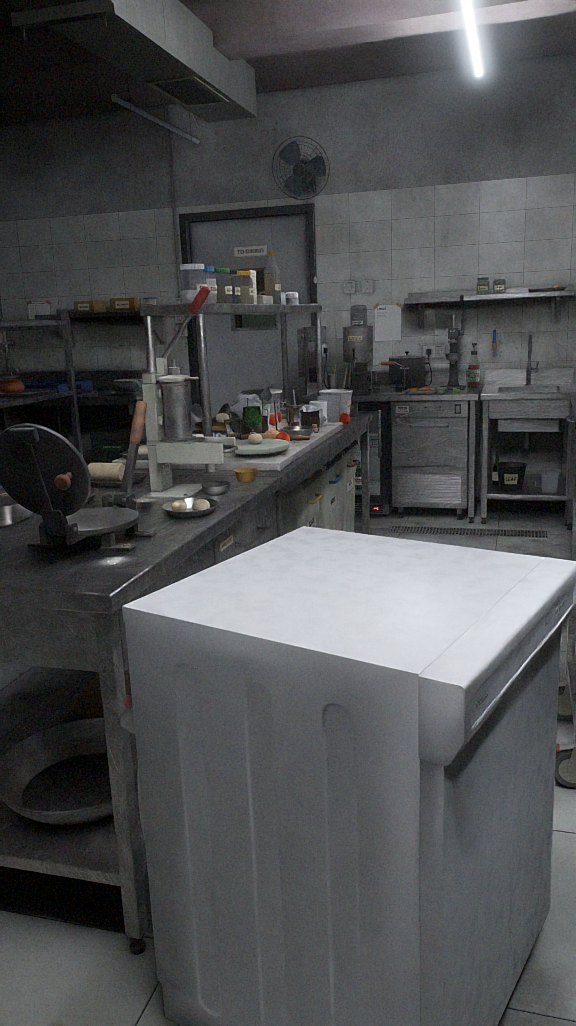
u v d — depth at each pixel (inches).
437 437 203.06
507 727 53.12
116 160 235.59
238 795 53.02
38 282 251.93
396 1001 49.27
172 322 242.84
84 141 236.88
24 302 254.95
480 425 224.95
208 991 59.57
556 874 77.14
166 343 245.01
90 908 75.14
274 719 49.73
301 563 63.24
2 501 83.60
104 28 124.40
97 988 66.14
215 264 238.07
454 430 201.46
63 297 250.80
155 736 56.38
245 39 153.69
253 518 95.22
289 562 63.63
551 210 207.06
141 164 233.81
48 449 65.66
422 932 46.93
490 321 217.60
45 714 96.39
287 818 50.99
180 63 142.33
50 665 65.97
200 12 154.78
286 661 48.14
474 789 48.48
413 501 209.39
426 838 45.27
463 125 207.98
